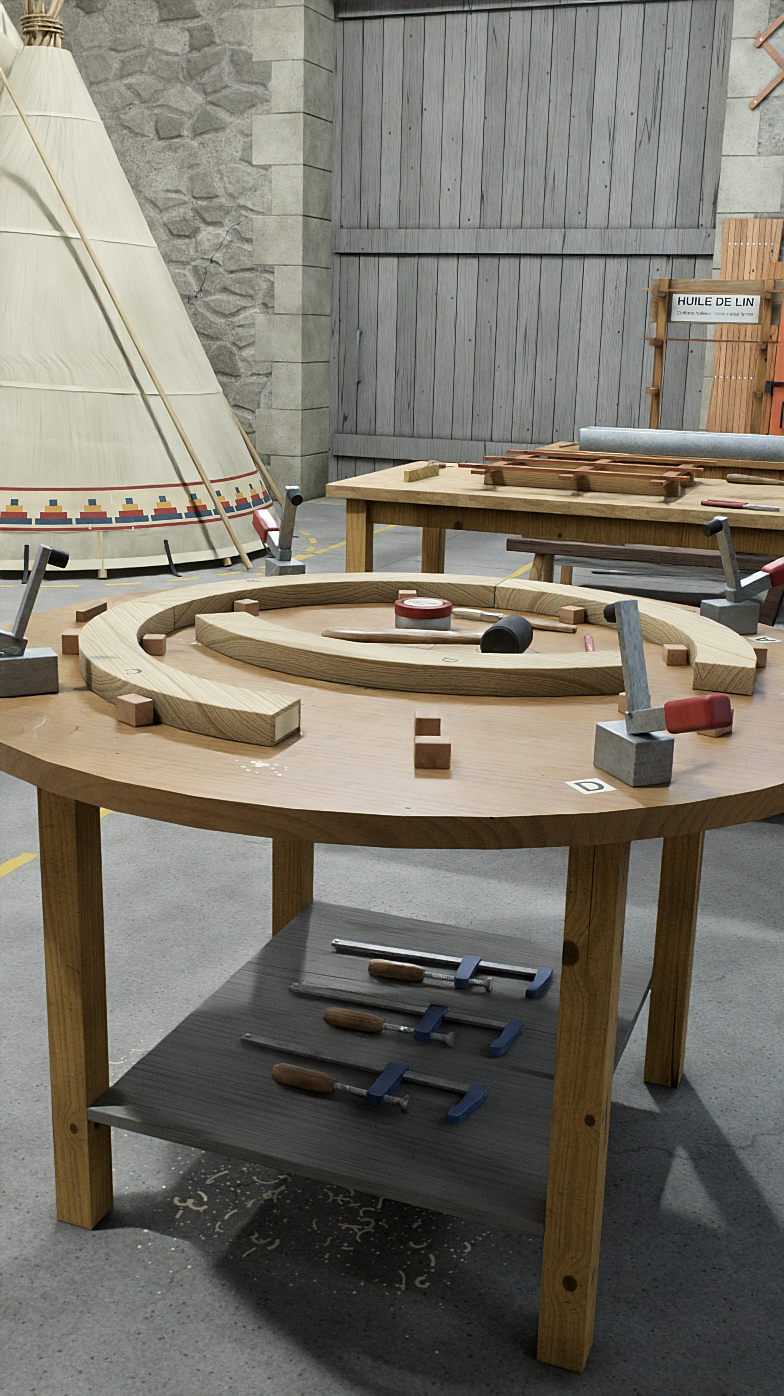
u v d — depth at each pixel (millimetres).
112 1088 1955
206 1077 1989
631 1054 2468
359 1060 2022
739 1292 1864
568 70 8988
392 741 1587
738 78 8121
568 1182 1652
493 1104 1938
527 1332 1780
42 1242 1931
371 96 9499
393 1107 1924
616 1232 1981
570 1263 1678
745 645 1935
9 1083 2327
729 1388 1694
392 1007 2183
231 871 3242
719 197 8316
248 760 1507
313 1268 1891
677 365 9185
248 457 7742
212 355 9799
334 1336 1765
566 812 1369
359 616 2256
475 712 1714
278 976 2300
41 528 6740
